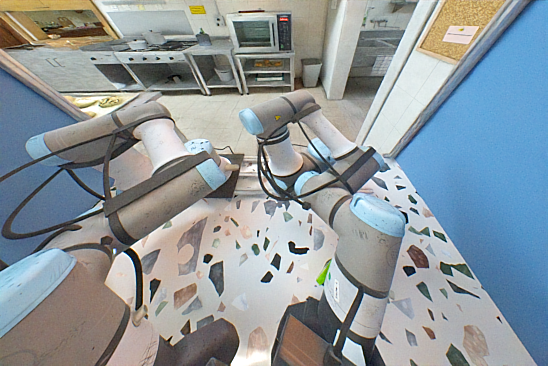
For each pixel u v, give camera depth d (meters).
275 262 0.393
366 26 2.342
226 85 2.281
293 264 0.389
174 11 2.204
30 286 0.104
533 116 0.271
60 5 2.126
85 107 0.835
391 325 0.313
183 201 0.207
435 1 0.577
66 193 0.453
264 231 0.447
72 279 0.119
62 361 0.099
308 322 0.187
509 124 0.302
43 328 0.100
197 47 2.012
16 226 0.370
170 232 0.449
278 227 0.454
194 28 2.361
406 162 0.577
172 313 0.330
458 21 0.495
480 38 0.326
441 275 0.369
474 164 0.361
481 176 0.349
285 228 0.452
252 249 0.414
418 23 0.646
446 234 0.433
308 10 2.199
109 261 0.152
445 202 0.433
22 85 0.384
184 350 0.145
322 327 0.178
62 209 0.445
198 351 0.145
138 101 0.883
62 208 0.445
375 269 0.177
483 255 0.349
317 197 0.259
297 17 2.259
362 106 2.095
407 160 0.571
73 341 0.105
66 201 0.453
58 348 0.100
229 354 0.153
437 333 0.304
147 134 0.286
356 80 2.798
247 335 0.307
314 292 0.351
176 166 0.230
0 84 0.355
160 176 0.217
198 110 2.091
